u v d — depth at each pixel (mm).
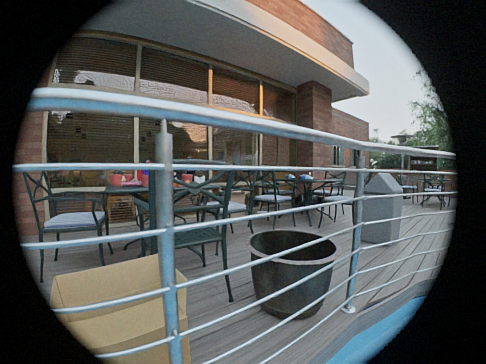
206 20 2374
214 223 505
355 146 959
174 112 451
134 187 1513
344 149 11532
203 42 3033
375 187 2101
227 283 1223
